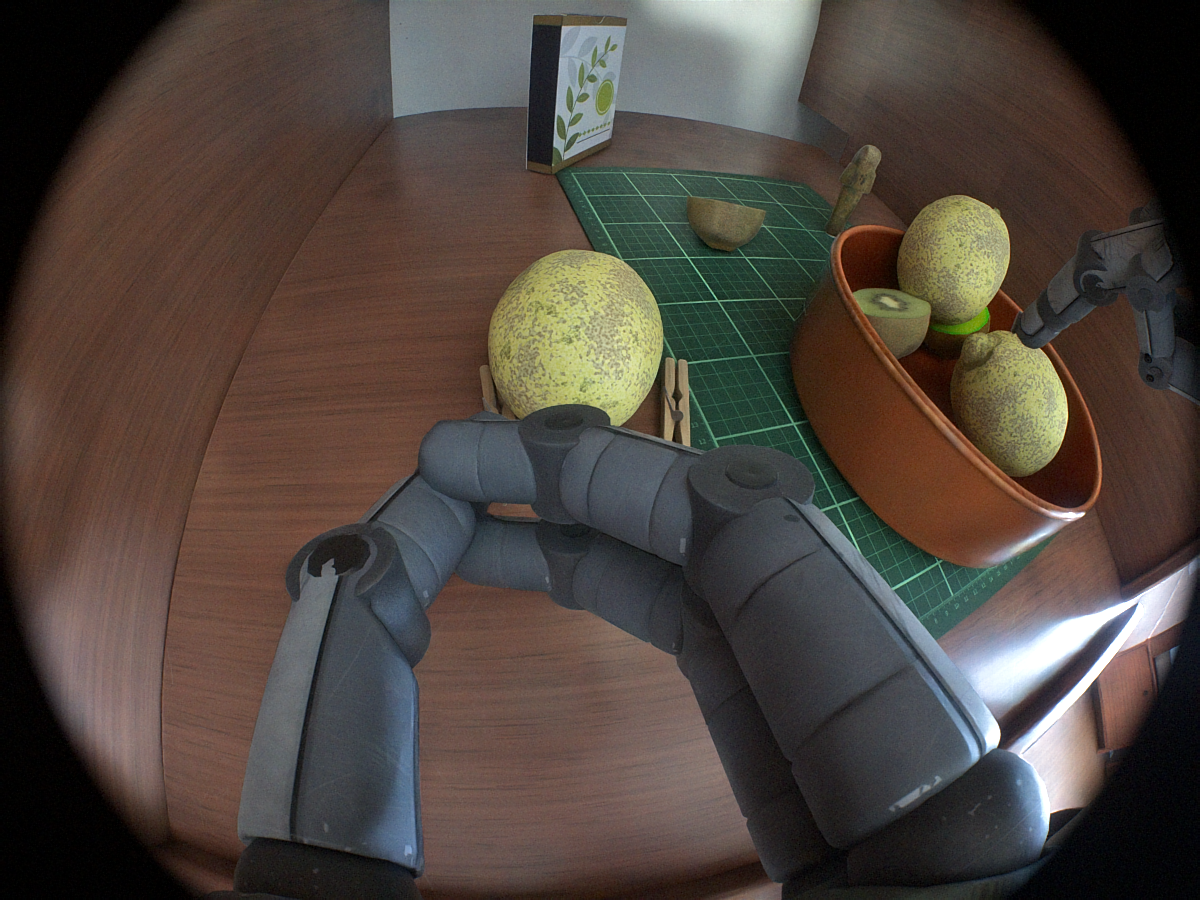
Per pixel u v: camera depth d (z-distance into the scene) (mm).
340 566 59
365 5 279
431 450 79
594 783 132
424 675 146
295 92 219
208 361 184
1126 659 737
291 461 186
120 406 116
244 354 219
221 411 196
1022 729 123
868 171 303
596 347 159
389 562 62
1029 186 257
